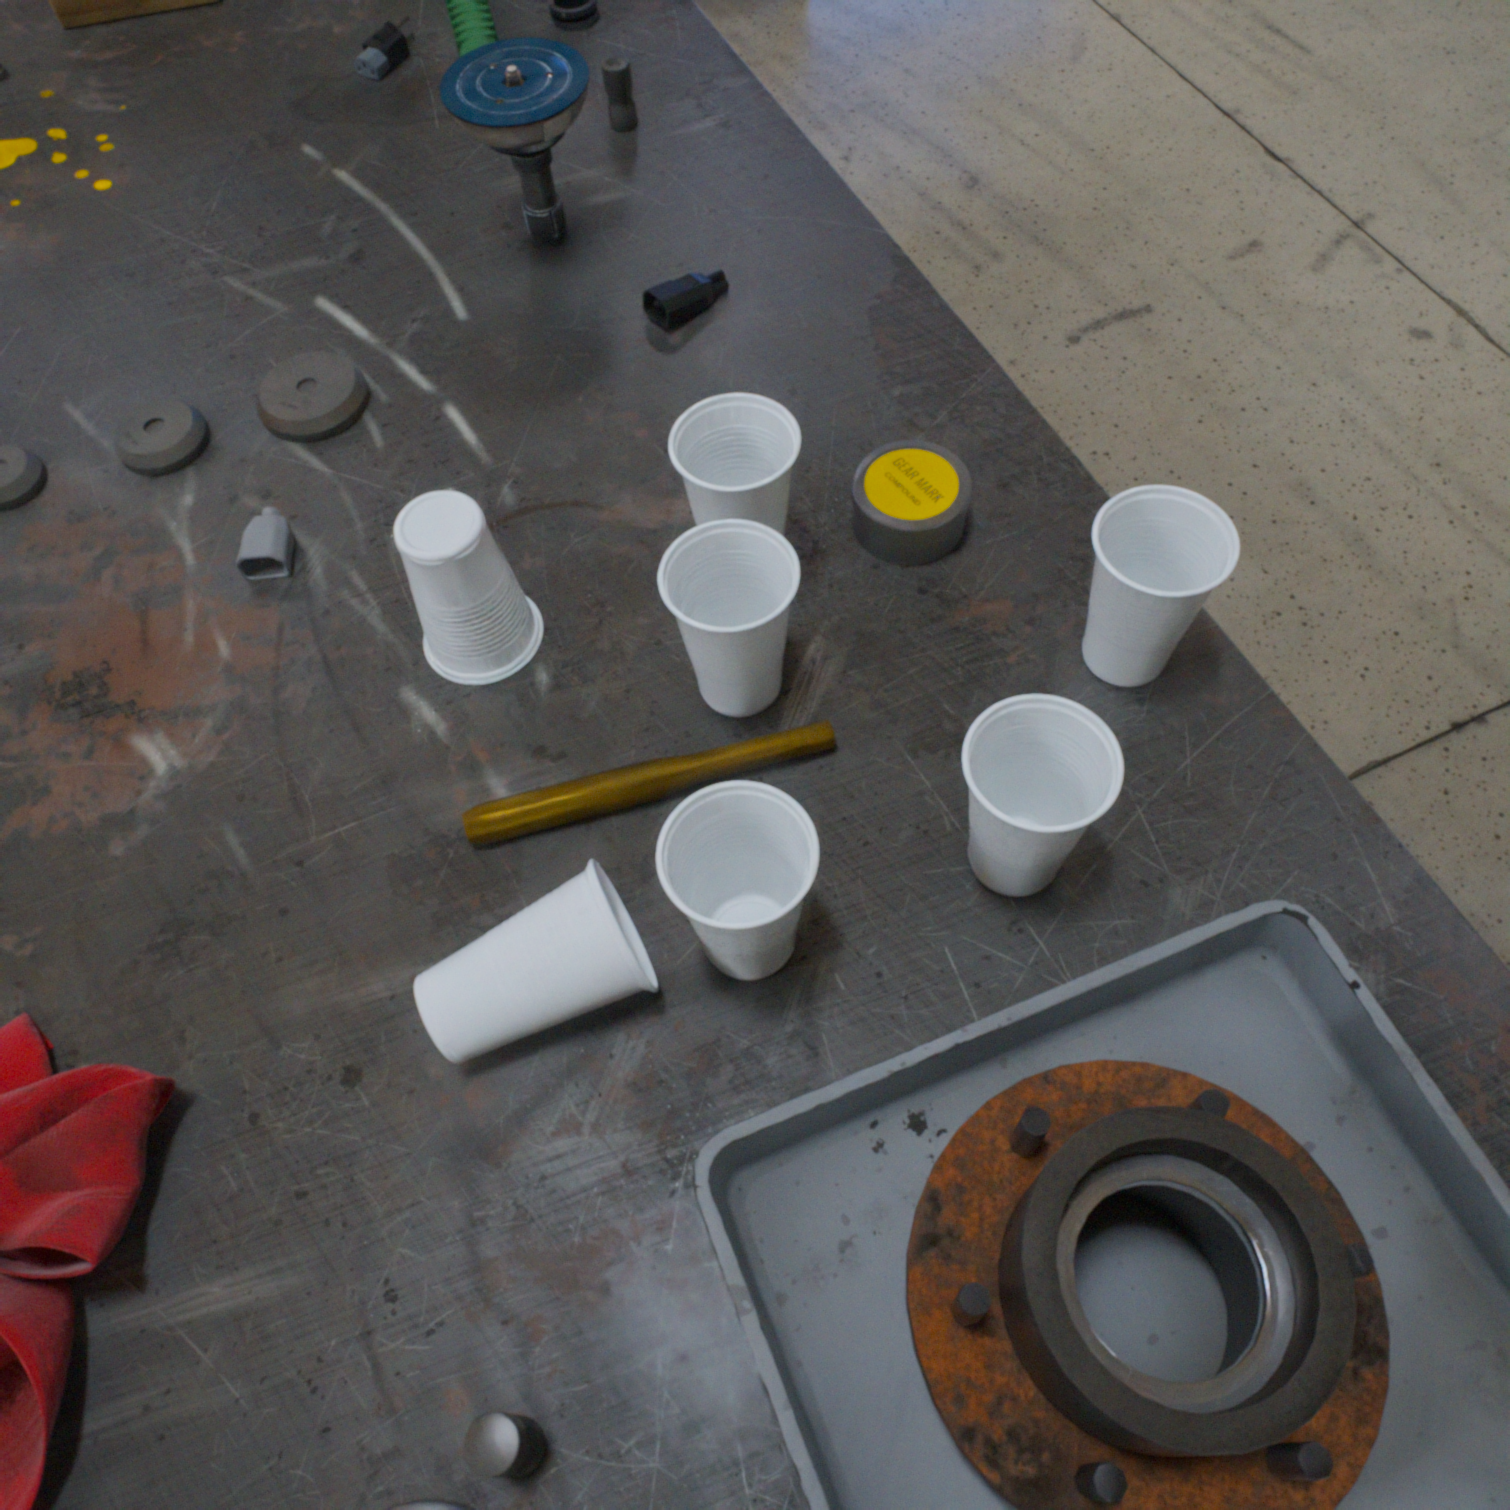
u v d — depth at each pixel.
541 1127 0.569
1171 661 0.681
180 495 0.785
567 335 0.841
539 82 0.791
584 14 1.020
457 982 0.555
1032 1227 0.430
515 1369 0.519
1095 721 0.549
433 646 0.689
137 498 0.786
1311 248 2.112
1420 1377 0.497
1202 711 0.663
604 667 0.699
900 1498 0.485
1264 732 0.655
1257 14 2.472
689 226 0.893
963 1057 0.553
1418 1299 0.511
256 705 0.699
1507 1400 0.491
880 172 2.281
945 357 0.811
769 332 0.832
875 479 0.715
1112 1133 0.444
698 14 1.034
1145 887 0.614
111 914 0.637
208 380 0.838
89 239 0.924
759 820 0.562
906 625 0.703
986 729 0.560
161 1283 0.544
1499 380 1.933
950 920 0.610
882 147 2.319
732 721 0.676
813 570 0.727
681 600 0.637
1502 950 1.467
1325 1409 0.454
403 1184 0.560
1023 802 0.624
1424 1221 0.526
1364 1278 0.475
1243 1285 0.490
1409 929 0.595
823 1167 0.551
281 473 0.790
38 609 0.743
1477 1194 0.505
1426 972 0.584
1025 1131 0.475
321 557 0.752
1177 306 2.057
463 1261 0.541
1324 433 1.897
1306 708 1.650
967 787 0.648
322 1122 0.576
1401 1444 0.485
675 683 0.691
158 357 0.853
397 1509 0.469
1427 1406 0.491
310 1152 0.569
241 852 0.651
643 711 0.683
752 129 0.948
